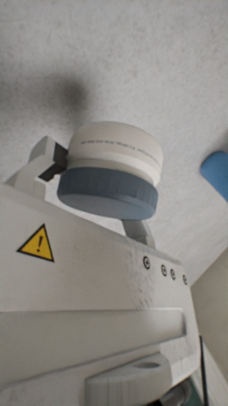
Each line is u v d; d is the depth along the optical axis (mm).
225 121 271
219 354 931
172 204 372
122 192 94
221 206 449
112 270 88
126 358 76
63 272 67
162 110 226
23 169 79
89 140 102
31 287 57
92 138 102
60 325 62
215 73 216
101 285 80
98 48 165
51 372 55
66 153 108
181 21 172
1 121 178
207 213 449
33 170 83
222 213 477
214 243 612
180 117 241
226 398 841
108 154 98
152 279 114
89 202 111
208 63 206
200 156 304
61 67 165
